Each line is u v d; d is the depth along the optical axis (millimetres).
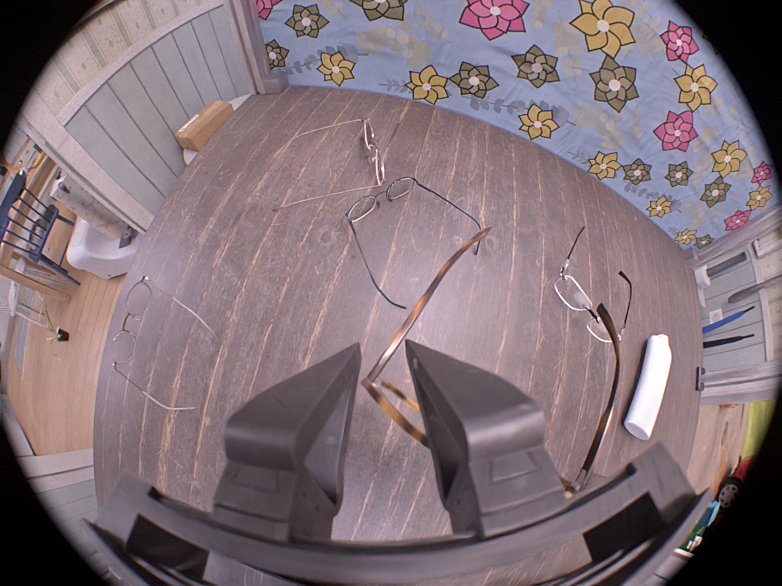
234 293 261
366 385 105
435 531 194
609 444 227
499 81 294
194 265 266
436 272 285
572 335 274
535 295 286
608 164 332
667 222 346
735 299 336
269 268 273
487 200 323
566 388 253
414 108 378
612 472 212
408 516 200
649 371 235
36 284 508
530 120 340
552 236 317
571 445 229
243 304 258
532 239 311
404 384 247
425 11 213
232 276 266
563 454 226
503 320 274
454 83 328
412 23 238
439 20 223
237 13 194
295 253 280
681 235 341
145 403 205
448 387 64
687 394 250
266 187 306
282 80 359
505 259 297
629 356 270
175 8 244
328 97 377
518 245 306
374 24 249
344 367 90
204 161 319
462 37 241
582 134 310
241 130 343
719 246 250
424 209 309
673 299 315
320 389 68
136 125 412
